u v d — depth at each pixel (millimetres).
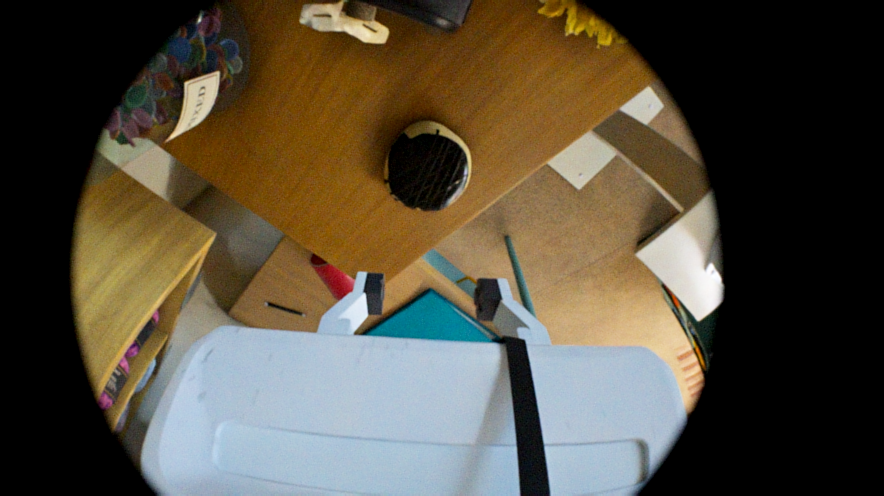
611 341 1916
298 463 82
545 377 99
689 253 432
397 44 195
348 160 261
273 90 224
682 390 2394
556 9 143
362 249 333
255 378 99
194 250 268
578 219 1304
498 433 86
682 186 506
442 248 1509
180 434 80
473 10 174
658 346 1916
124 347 190
